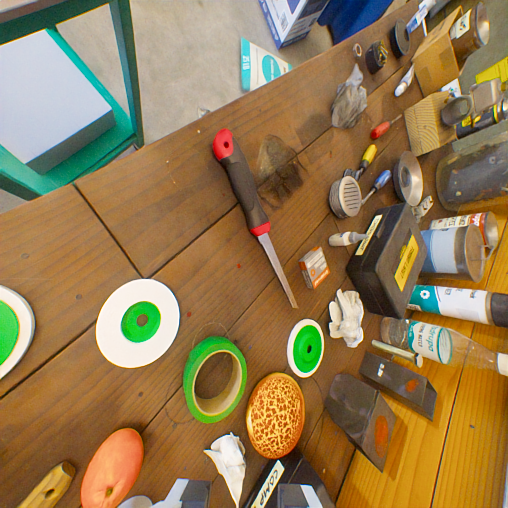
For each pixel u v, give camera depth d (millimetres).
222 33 1423
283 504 76
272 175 421
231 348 323
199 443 326
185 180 336
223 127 374
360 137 581
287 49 1713
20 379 239
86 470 262
